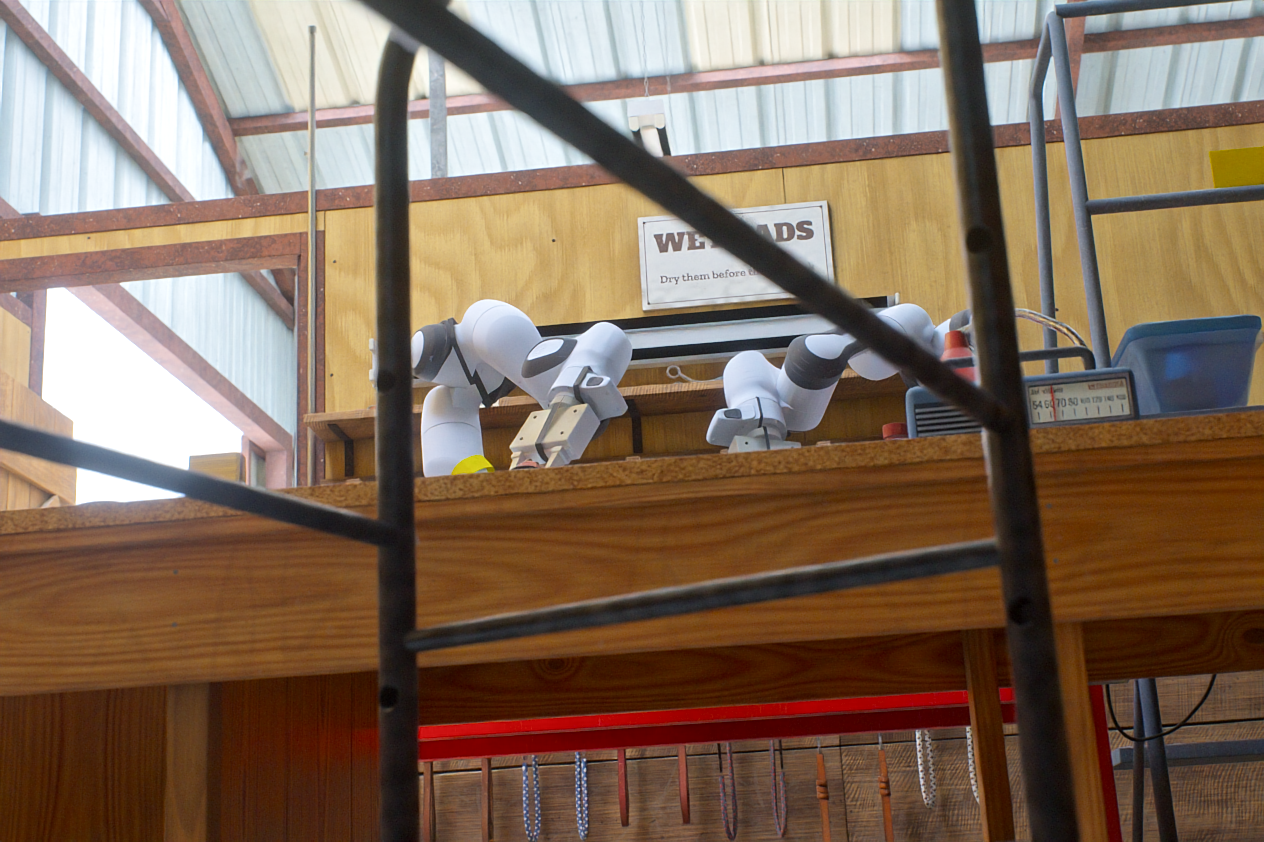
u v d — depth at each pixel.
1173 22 7.425
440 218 4.249
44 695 2.266
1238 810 3.662
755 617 1.701
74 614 1.778
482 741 3.115
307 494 1.767
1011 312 1.101
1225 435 1.682
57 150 6.029
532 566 1.740
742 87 7.607
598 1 7.276
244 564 1.774
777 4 7.313
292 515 1.196
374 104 1.406
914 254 4.090
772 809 3.765
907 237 4.104
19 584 1.794
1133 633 2.578
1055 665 1.036
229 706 1.882
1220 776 3.686
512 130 7.899
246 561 1.774
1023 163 4.125
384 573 1.289
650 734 3.089
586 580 1.730
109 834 2.204
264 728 1.994
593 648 1.710
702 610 1.164
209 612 1.763
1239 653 2.553
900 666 2.602
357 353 4.172
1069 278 4.032
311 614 1.751
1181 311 3.980
